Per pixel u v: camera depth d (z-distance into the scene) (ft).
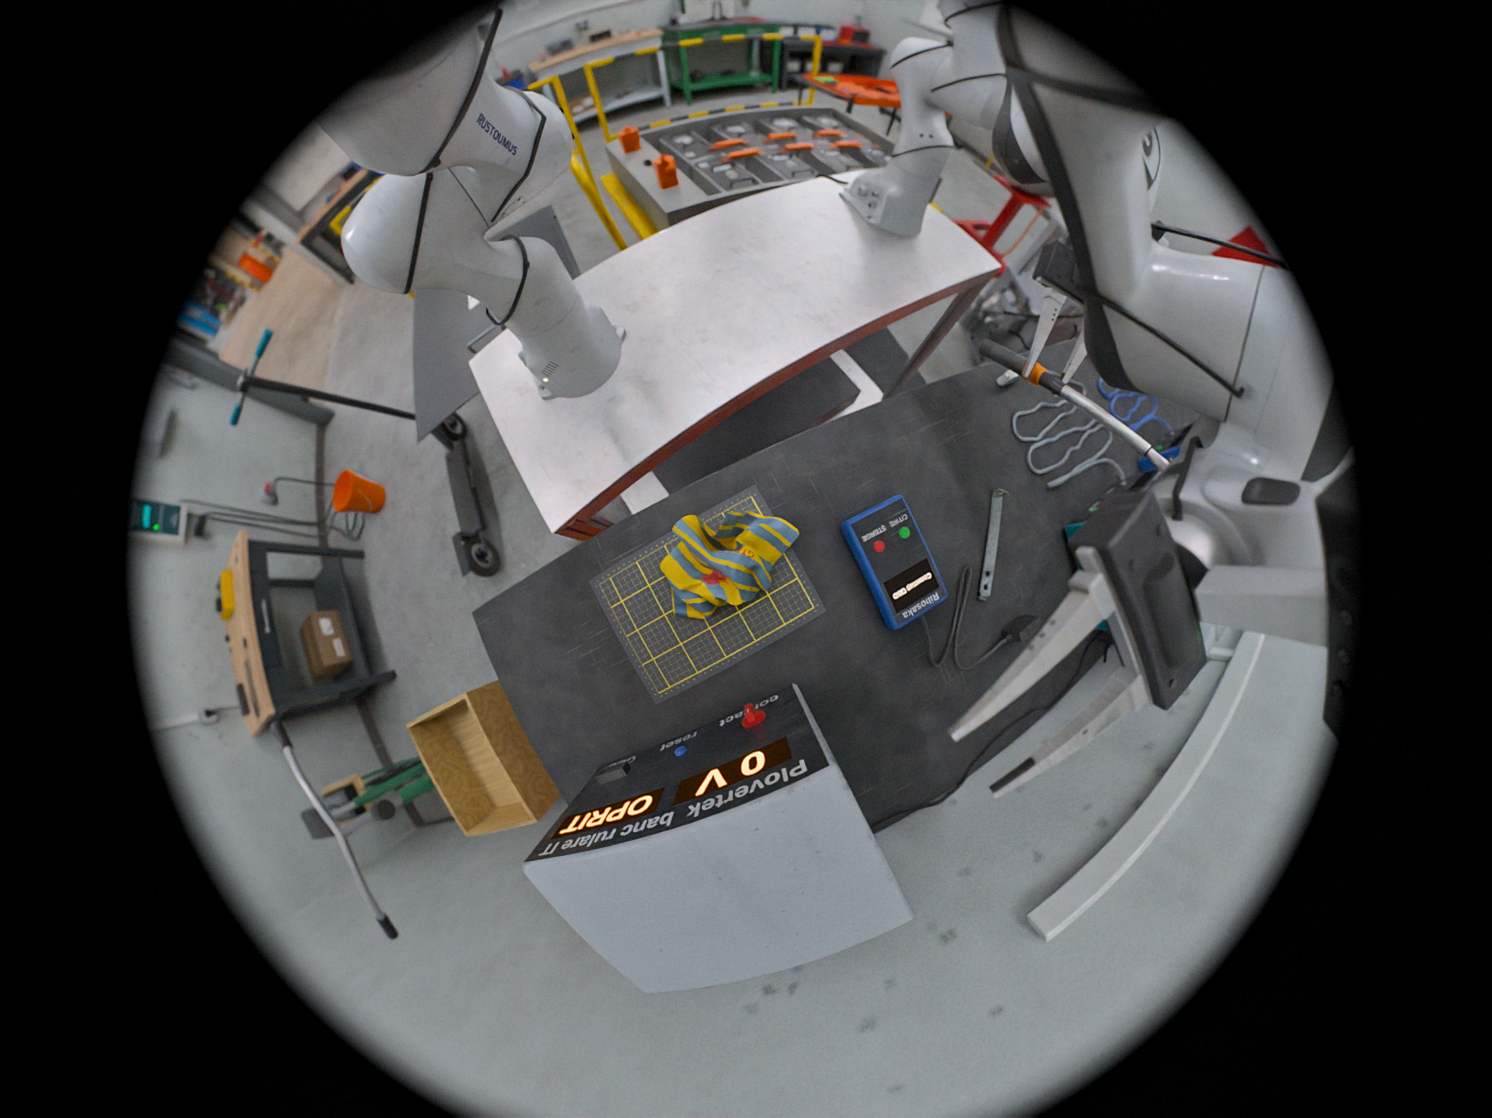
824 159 2.183
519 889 1.891
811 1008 0.656
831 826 0.734
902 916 0.711
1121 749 0.947
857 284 1.555
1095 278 0.271
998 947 0.578
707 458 3.670
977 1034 0.315
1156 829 0.496
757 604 1.539
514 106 0.264
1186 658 0.274
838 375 3.735
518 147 0.362
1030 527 1.575
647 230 2.481
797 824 0.734
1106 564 0.359
